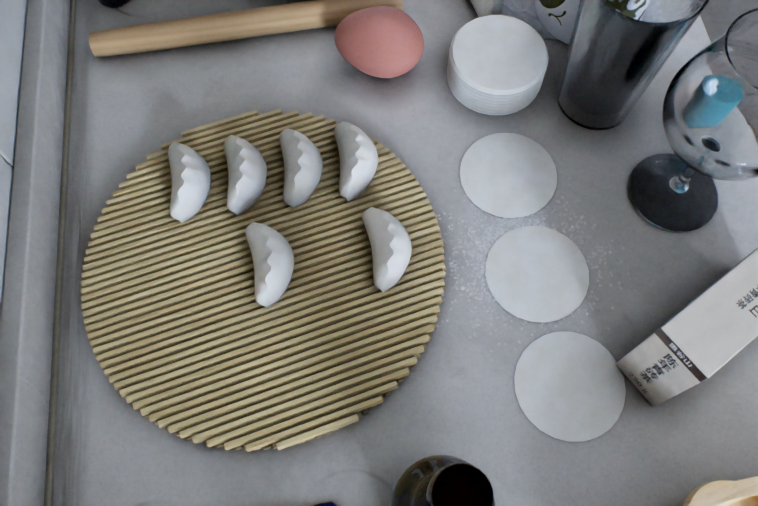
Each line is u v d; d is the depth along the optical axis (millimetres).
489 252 550
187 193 532
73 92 612
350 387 499
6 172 517
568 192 572
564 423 497
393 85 615
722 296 439
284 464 487
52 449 489
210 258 537
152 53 629
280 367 505
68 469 486
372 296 524
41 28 578
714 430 496
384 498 478
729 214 564
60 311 531
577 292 536
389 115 602
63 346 521
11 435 446
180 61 626
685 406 503
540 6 630
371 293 528
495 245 553
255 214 552
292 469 486
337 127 563
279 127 586
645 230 559
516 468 486
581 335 523
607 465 487
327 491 480
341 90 613
